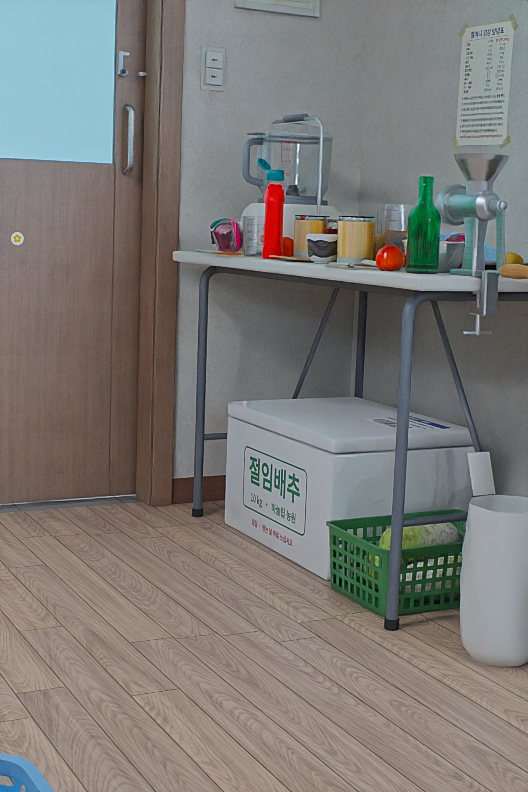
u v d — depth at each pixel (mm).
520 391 2914
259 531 3033
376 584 2650
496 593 2201
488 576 2204
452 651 2311
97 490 3432
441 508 2850
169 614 2469
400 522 2387
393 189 3383
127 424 3444
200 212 3328
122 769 1765
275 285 3467
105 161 3315
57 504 3367
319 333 3151
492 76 2963
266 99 3367
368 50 3473
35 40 3178
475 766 1816
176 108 3238
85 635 2326
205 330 3210
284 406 3118
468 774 1788
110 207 3325
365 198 3517
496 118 2956
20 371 3278
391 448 2761
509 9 2896
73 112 3254
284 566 2844
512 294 2430
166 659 2216
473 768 1809
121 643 2290
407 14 3288
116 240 3347
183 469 3421
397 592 2410
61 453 3366
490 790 1739
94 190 3297
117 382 3411
